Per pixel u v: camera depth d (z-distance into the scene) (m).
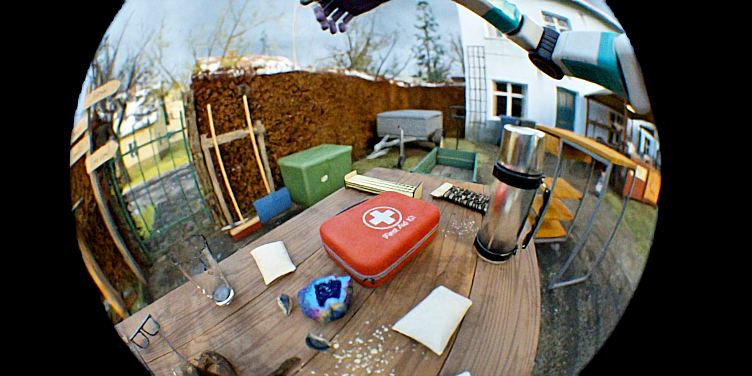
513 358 0.104
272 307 0.259
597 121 2.024
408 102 5.642
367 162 3.450
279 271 0.332
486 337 0.168
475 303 0.240
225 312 0.219
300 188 1.931
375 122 4.170
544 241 1.056
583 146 0.546
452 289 0.284
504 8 0.174
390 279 0.331
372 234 0.352
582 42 0.070
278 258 0.352
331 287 0.286
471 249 0.374
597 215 0.962
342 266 0.344
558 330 0.315
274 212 1.843
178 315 0.155
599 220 0.875
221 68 1.338
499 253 0.301
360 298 0.292
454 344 0.176
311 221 0.538
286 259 0.361
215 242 1.384
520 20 0.175
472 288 0.274
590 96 1.825
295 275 0.343
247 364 0.130
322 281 0.284
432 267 0.347
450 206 0.562
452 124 5.359
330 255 0.377
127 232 0.571
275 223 1.756
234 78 1.503
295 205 2.101
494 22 0.218
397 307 0.267
